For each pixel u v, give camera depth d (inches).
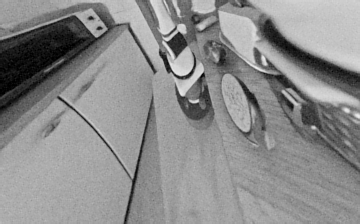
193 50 22.12
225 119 10.11
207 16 26.31
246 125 8.49
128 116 24.66
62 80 15.80
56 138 15.62
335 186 7.97
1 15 26.10
